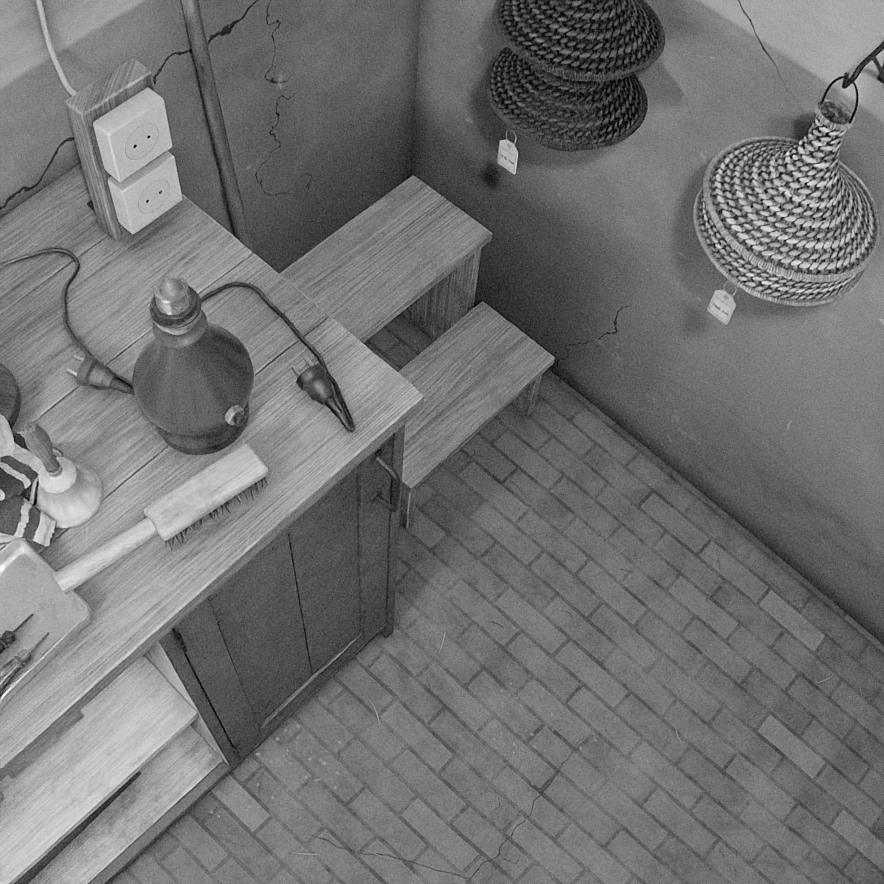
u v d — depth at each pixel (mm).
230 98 1614
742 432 1968
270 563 1322
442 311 2233
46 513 1173
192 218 1402
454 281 2119
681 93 1531
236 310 1332
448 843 1837
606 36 1276
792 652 2038
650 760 1925
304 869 1801
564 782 1900
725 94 1470
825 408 1752
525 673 1998
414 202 1994
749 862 1833
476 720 1950
